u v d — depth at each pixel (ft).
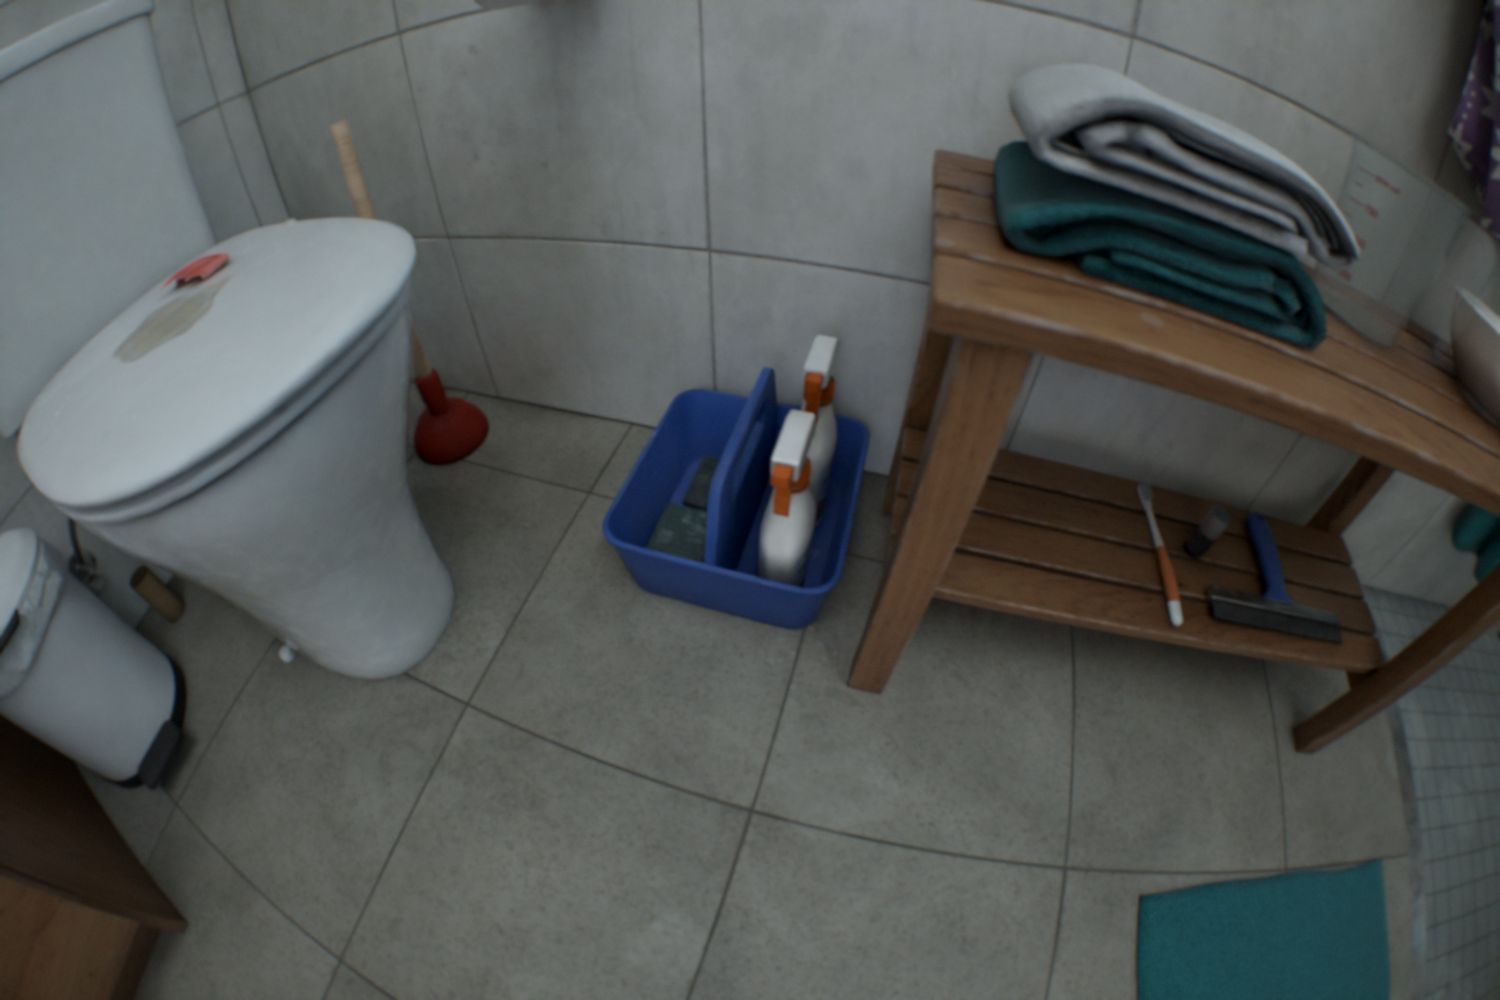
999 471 1.918
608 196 2.021
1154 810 1.479
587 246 2.215
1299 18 0.758
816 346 1.886
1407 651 1.025
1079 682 1.869
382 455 1.314
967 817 1.576
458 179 2.118
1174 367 0.746
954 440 1.040
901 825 1.581
